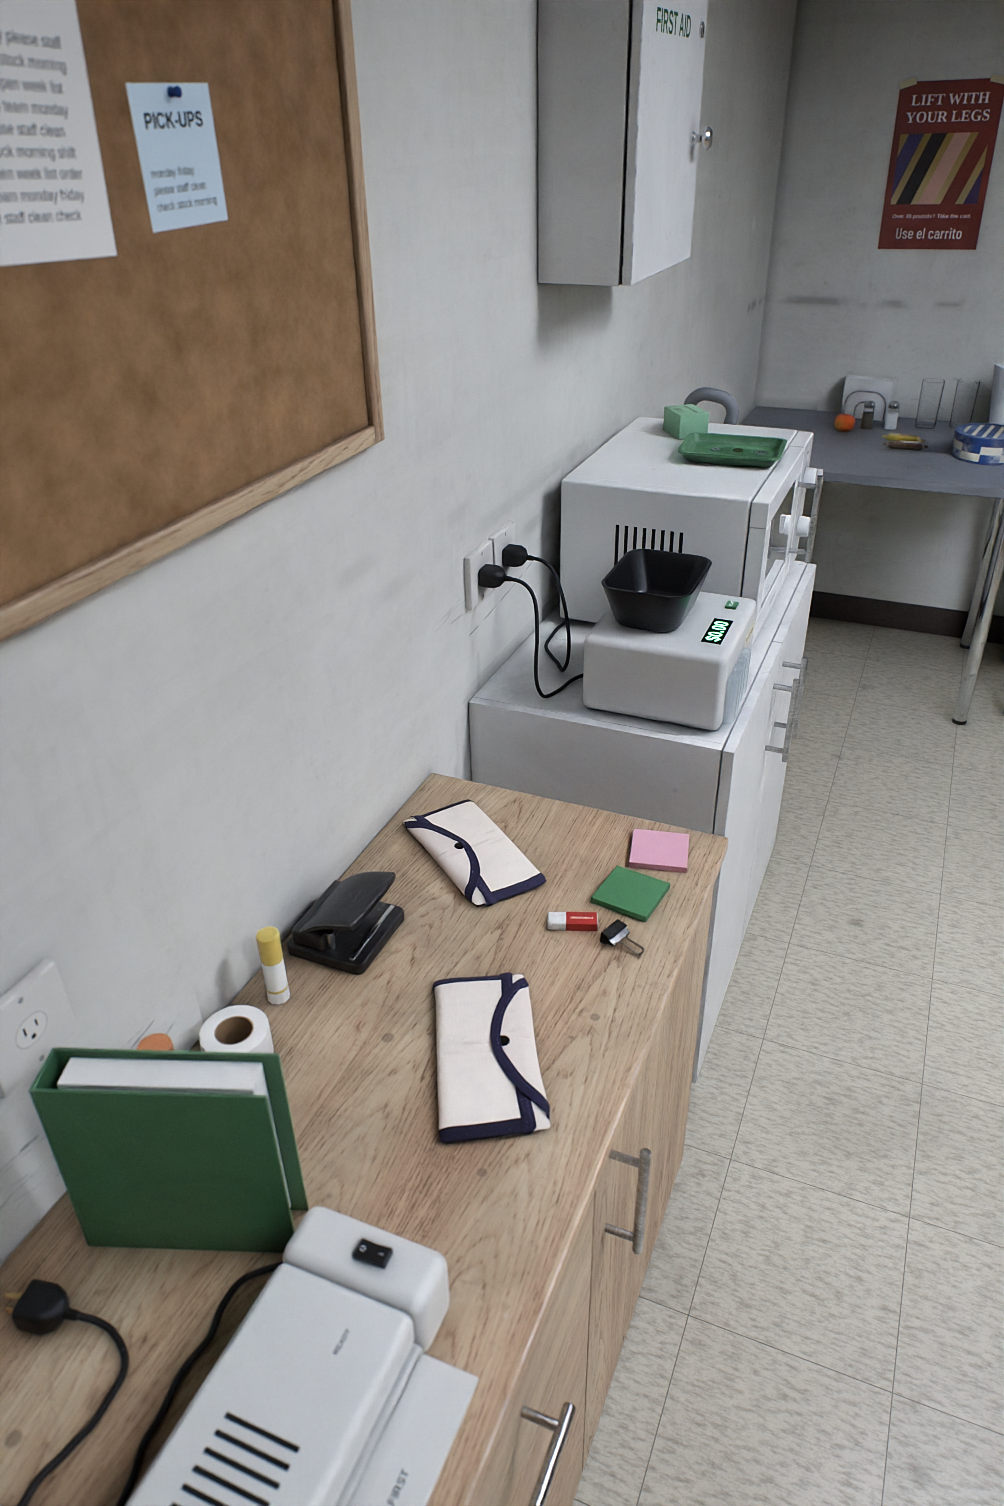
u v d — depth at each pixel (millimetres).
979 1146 1867
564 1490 1245
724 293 2795
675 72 1546
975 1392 1510
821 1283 1654
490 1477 852
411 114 1173
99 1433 789
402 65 1137
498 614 1713
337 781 1311
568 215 1531
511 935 1259
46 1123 832
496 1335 847
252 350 966
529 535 1777
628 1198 1274
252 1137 829
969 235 3059
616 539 1778
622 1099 1048
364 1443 735
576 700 1657
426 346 1309
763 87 2757
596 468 1815
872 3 2882
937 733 3097
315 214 1016
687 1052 1550
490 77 1330
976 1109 1936
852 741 3066
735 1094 1974
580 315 1802
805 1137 1889
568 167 1498
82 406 791
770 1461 1437
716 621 1596
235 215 909
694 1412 1493
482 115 1330
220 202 886
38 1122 921
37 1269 902
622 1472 1429
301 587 1149
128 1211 890
